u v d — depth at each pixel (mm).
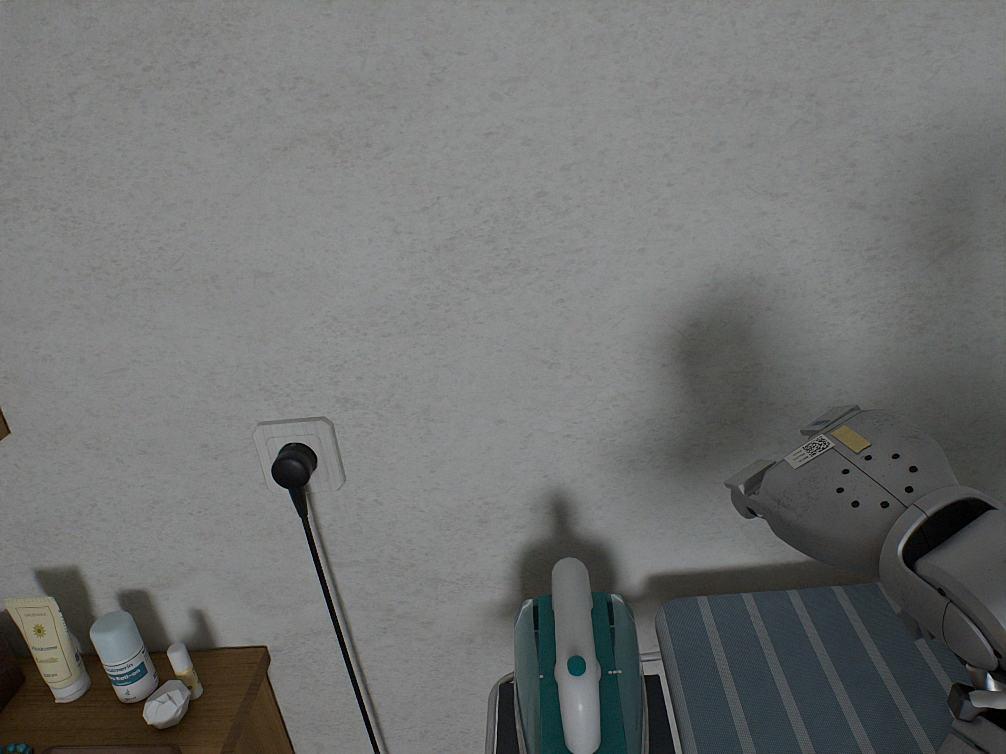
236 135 596
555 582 579
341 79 575
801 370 667
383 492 737
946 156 584
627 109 578
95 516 762
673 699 614
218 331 669
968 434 690
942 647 621
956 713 267
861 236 614
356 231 626
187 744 708
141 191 617
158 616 817
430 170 603
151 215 625
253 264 641
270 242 632
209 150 601
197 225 628
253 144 598
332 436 700
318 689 856
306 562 777
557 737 518
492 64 568
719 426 694
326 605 801
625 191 605
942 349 654
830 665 619
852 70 560
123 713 752
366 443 713
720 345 660
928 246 616
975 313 639
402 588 788
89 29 564
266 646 830
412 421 702
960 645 263
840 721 567
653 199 607
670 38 556
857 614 670
